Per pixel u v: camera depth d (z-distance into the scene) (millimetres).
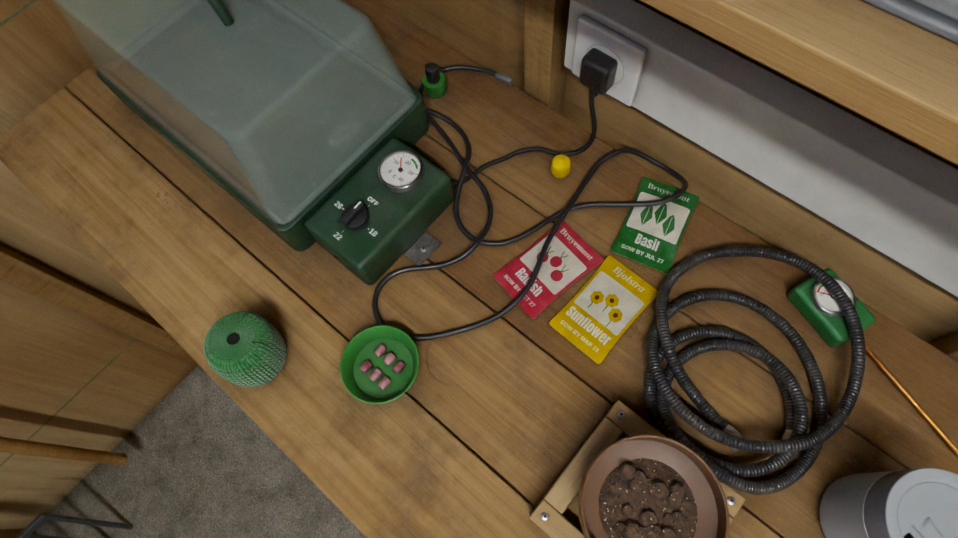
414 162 676
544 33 672
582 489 489
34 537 1241
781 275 659
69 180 784
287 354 665
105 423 1453
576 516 577
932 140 234
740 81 537
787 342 629
